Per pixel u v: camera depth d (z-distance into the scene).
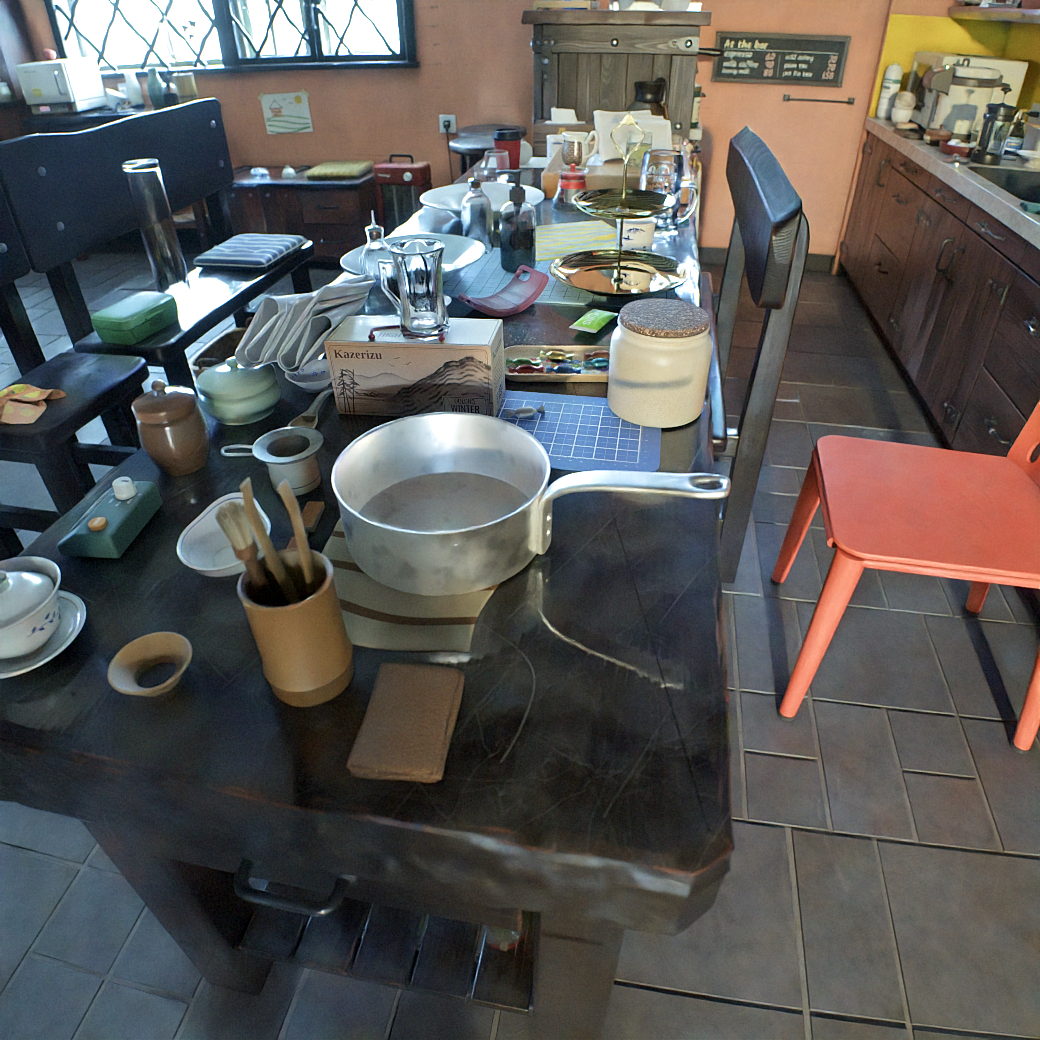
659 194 1.233
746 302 3.273
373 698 0.523
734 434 1.497
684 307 0.853
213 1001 0.997
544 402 0.919
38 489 2.083
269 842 0.514
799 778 1.294
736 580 1.735
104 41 3.567
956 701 1.425
